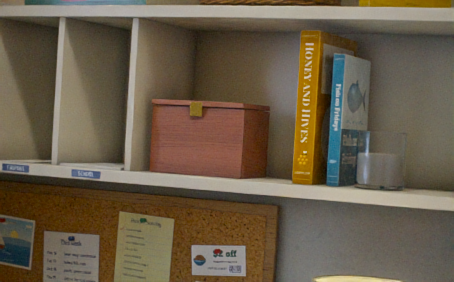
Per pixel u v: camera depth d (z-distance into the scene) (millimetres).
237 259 2071
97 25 2084
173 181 1879
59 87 1992
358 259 1990
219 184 1842
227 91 2093
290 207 2048
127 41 2184
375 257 1976
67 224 2234
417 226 1944
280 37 2048
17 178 2311
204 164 1911
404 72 1946
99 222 2202
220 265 2086
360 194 1737
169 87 2035
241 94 2080
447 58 1912
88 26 2057
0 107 2080
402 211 1956
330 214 2014
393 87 1954
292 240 2045
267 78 2058
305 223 2035
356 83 1857
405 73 1945
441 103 1916
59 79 1992
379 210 1974
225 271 2081
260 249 2052
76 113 2040
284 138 2042
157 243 2144
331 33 2005
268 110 1987
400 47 1949
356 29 1904
